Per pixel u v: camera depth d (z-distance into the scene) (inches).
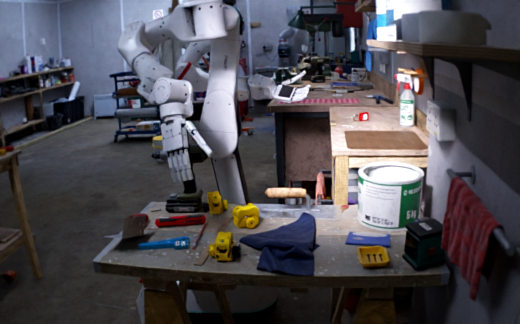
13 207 137.11
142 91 48.89
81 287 88.31
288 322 75.95
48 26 289.60
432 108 41.98
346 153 56.36
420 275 37.15
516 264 24.13
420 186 46.18
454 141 40.44
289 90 77.45
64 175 173.67
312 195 122.57
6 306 78.14
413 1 33.73
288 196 52.69
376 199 46.26
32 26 269.35
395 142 58.80
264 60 288.90
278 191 52.89
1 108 242.85
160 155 53.48
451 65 40.11
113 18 296.00
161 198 143.19
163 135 48.12
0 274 91.33
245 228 49.60
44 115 277.16
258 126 252.18
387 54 102.49
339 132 66.92
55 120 271.11
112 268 42.22
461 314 34.86
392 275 37.59
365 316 40.56
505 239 21.98
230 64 62.62
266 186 150.63
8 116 250.68
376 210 46.56
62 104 287.80
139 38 53.81
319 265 40.44
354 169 85.02
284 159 103.03
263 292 65.05
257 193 144.28
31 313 76.77
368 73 148.70
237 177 67.37
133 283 90.76
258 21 281.98
